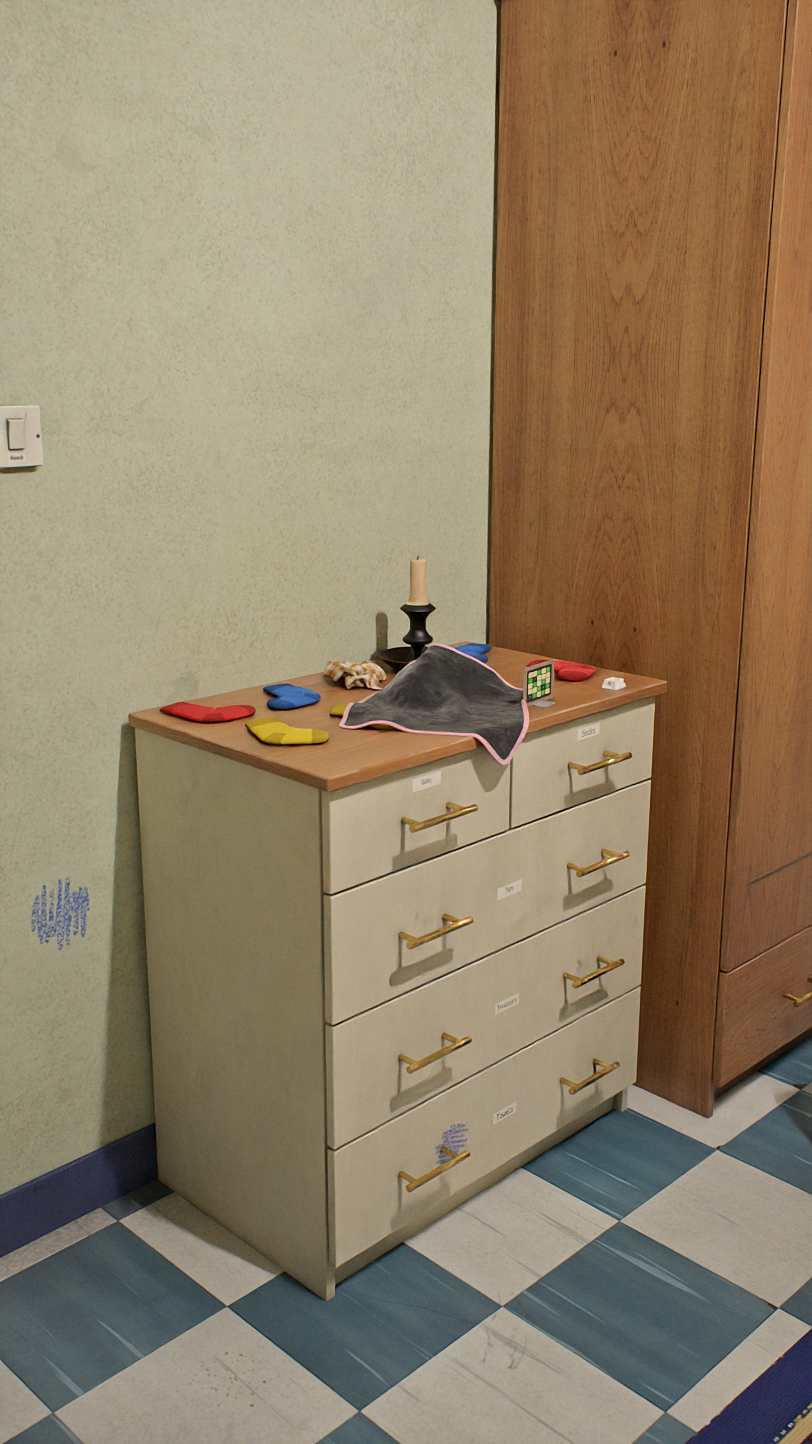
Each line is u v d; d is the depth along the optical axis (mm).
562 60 2397
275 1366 1979
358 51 2280
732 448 2300
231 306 2194
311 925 1959
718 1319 2077
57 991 2207
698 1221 2307
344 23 2249
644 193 2330
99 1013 2275
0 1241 2208
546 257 2499
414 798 2005
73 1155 2294
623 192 2359
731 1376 1964
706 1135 2557
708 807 2472
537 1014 2334
